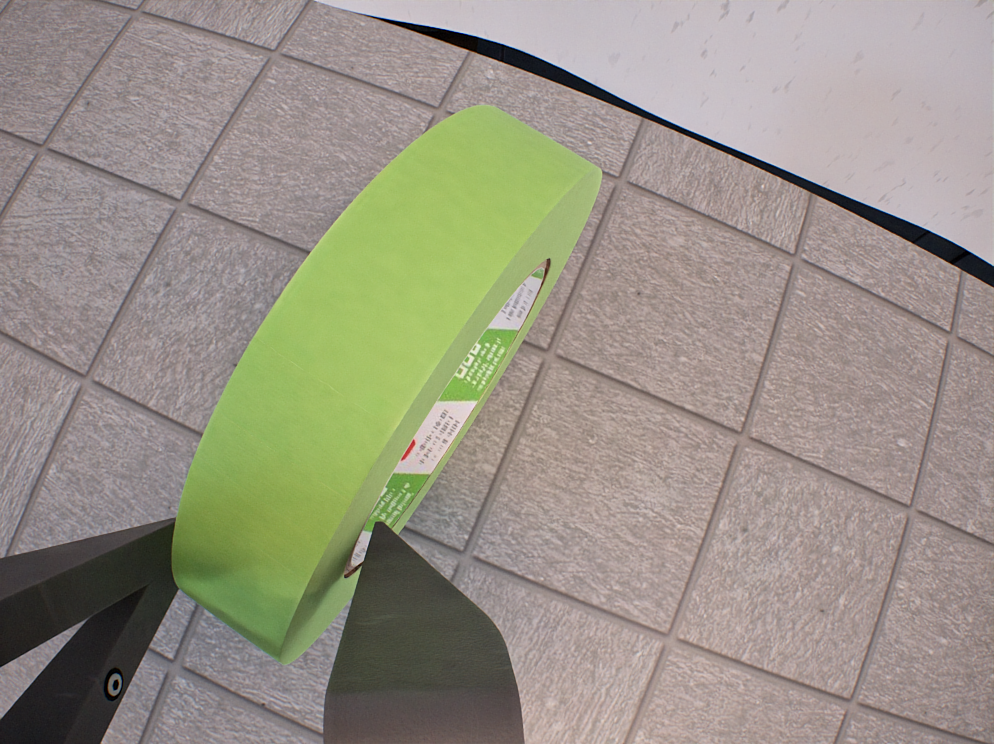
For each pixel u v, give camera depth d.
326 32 0.253
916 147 0.210
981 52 0.163
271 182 0.238
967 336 0.241
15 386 0.217
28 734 0.097
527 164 0.120
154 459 0.215
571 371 0.229
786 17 0.184
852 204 0.404
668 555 0.217
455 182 0.111
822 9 0.176
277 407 0.100
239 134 0.241
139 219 0.232
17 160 0.235
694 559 0.218
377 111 0.246
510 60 0.414
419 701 0.068
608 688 0.207
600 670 0.208
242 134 0.241
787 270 0.241
